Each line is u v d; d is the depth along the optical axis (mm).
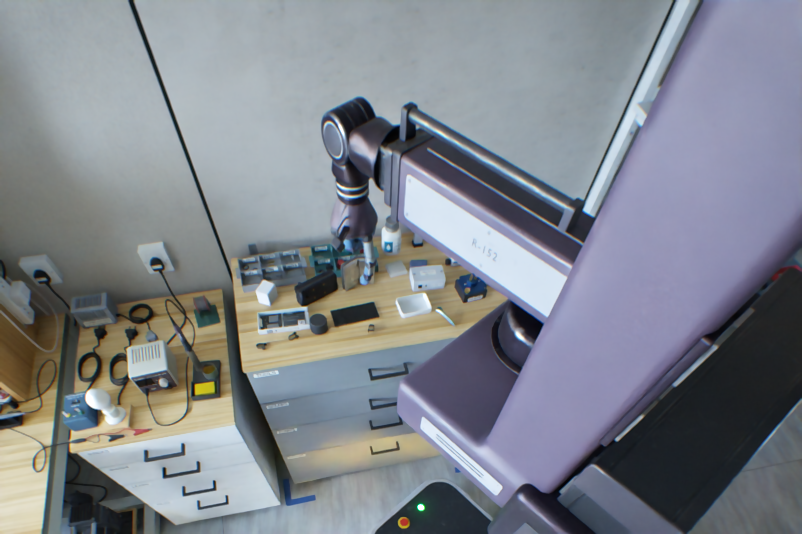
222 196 1268
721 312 259
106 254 1353
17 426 1284
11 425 1275
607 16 1072
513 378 607
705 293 257
